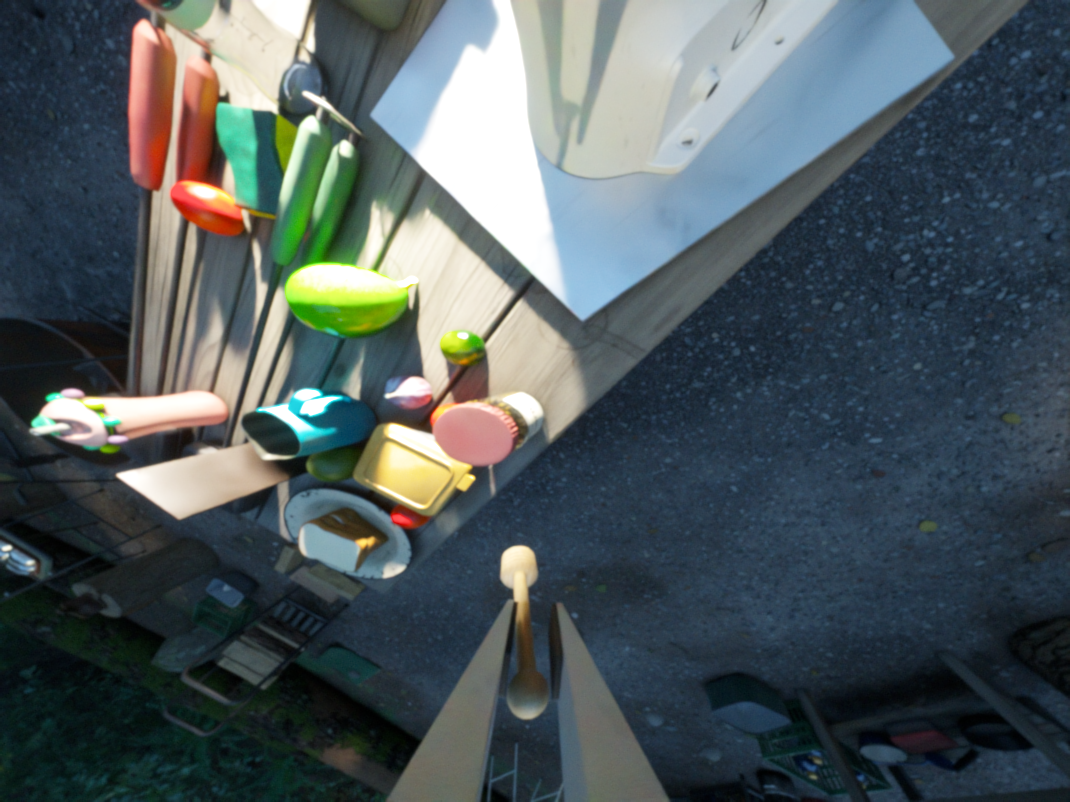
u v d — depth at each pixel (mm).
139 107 276
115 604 1680
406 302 329
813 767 1360
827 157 234
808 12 195
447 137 269
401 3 244
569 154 241
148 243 347
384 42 264
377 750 2385
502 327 339
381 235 328
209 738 3485
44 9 969
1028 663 1072
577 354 333
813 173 239
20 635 3702
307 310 275
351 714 2452
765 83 217
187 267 395
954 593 1093
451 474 369
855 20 198
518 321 333
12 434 2046
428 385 372
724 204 248
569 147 234
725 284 875
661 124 204
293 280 271
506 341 344
